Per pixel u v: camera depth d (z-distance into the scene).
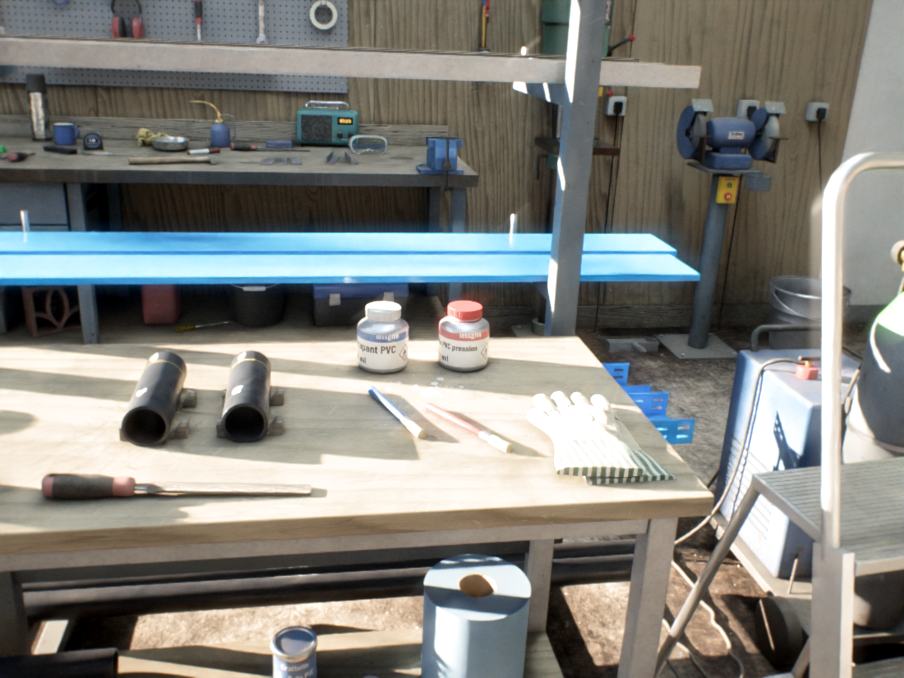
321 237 1.926
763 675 2.065
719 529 2.446
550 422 1.243
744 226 4.325
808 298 3.938
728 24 3.958
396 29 3.727
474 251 1.876
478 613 1.540
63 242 1.791
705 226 3.968
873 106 4.236
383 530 1.051
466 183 3.227
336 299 3.570
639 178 4.145
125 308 3.717
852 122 4.247
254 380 1.255
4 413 1.249
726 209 3.911
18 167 2.961
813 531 1.246
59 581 1.878
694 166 3.878
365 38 3.719
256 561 1.772
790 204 4.324
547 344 1.615
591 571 2.015
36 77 3.423
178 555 1.056
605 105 3.988
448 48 3.791
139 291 3.938
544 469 1.163
